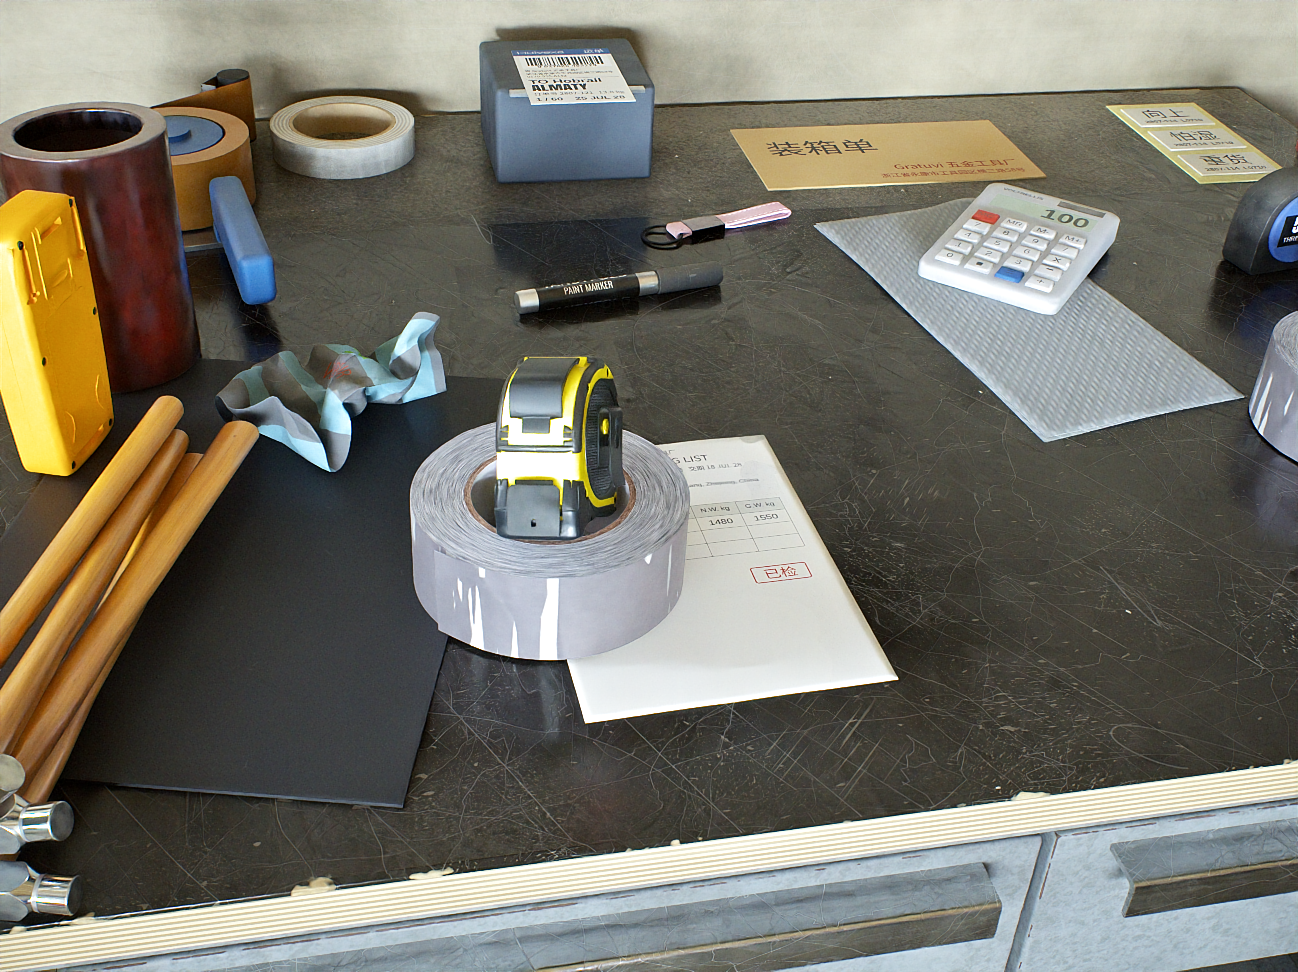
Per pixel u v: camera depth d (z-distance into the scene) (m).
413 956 0.641
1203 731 0.666
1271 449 0.863
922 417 0.875
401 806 0.606
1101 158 1.218
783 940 0.659
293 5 1.168
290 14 1.171
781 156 1.187
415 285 0.982
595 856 0.596
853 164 1.180
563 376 0.661
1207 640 0.718
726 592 0.732
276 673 0.666
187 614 0.697
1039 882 0.724
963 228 1.047
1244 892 0.713
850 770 0.636
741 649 0.697
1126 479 0.830
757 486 0.808
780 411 0.873
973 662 0.697
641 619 0.693
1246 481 0.834
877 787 0.629
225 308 0.945
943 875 0.691
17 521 0.749
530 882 0.597
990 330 0.962
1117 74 1.353
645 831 0.603
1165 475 0.835
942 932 0.680
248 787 0.610
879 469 0.827
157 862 0.579
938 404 0.888
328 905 0.580
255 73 1.192
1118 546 0.778
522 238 1.047
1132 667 0.700
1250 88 1.390
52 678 0.615
